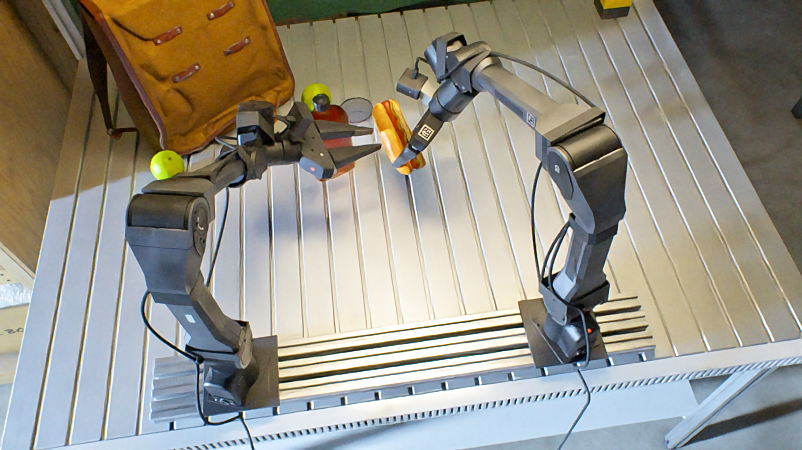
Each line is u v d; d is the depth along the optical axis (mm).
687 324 1162
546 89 1499
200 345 949
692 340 1145
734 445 1843
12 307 1762
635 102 1460
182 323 885
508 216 1303
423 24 1630
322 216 1319
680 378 1152
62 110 1781
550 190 1336
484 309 1192
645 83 1508
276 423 1093
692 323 1163
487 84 939
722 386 1475
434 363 1107
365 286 1241
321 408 1107
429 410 1097
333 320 1191
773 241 1250
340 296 1218
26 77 1609
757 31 2775
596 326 1038
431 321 1150
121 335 1189
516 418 1678
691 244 1267
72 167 1414
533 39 1586
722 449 1838
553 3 1657
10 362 1952
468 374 1101
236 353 966
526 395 1105
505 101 911
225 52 1291
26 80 1607
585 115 826
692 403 1683
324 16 1657
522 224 1292
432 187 1350
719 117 2517
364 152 1181
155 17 1162
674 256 1239
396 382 1091
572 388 1109
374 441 1659
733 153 1371
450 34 1045
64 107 1796
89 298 1248
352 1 1640
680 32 2788
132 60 1184
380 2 1634
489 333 1133
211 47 1268
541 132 821
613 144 805
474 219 1317
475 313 1189
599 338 1115
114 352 1184
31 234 1531
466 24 1624
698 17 2837
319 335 1176
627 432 1873
